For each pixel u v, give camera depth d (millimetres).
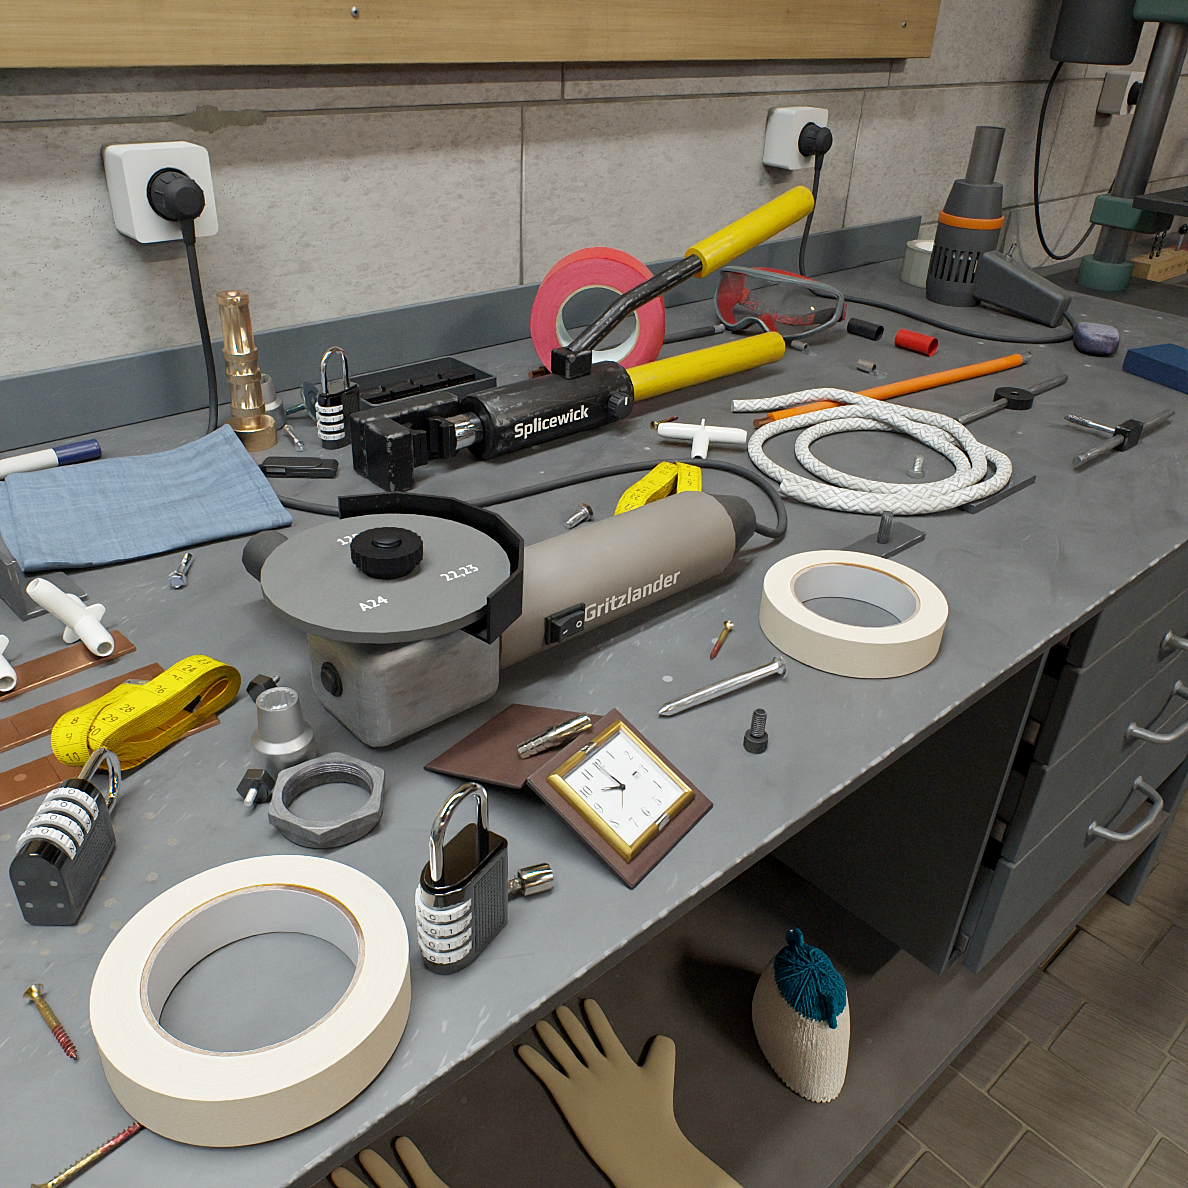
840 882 1236
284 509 758
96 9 736
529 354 1115
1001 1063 1389
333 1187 1012
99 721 500
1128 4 1518
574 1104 1085
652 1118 1076
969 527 796
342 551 537
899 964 1275
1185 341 1271
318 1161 352
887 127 1472
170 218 823
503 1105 1093
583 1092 1096
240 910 422
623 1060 1133
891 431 962
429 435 833
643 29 1067
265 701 505
